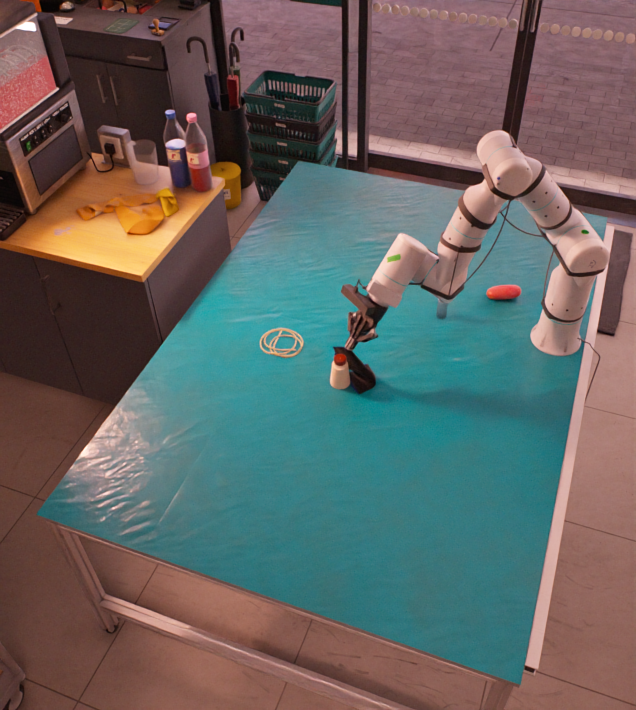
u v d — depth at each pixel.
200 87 4.203
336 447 2.142
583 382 2.298
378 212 2.956
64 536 2.074
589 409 3.164
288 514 1.989
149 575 2.674
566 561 2.670
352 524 1.963
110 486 2.067
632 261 3.856
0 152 2.503
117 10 4.157
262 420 2.220
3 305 2.900
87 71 4.021
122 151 2.873
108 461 2.128
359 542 1.925
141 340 2.726
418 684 2.381
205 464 2.112
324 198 3.035
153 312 2.604
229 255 2.785
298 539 1.935
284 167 4.082
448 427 2.183
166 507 2.014
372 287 2.102
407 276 2.108
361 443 2.150
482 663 1.698
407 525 1.956
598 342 3.445
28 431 3.157
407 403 2.252
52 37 2.542
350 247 2.801
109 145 2.842
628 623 2.503
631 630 2.486
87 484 2.074
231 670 2.428
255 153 4.076
